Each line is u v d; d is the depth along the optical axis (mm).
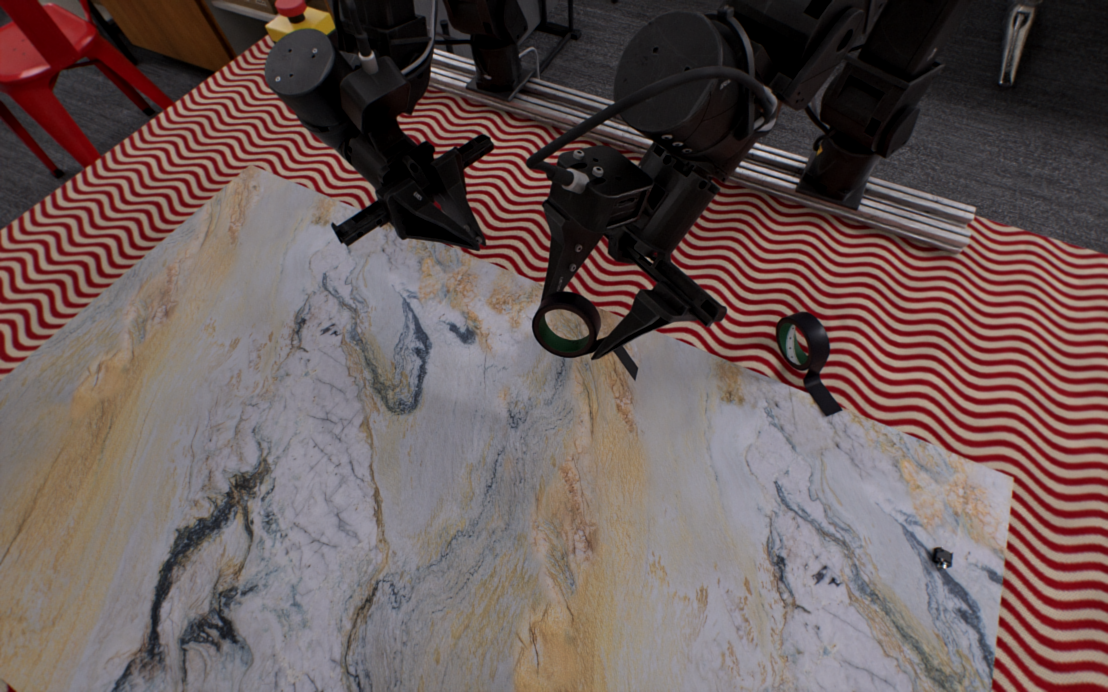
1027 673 378
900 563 415
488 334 537
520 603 411
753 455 463
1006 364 502
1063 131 1879
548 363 517
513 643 397
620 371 510
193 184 670
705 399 492
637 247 348
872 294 547
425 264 586
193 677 393
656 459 464
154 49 2169
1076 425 469
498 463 468
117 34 2202
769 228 598
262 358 532
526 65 2198
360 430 489
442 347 531
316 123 443
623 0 2426
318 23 754
